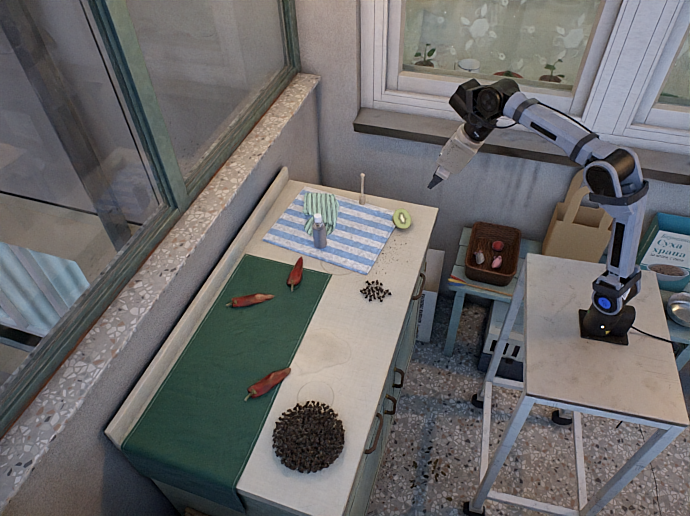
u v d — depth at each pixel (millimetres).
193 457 1023
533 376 1092
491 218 1902
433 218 1484
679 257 1604
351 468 999
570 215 1644
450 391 1975
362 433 1047
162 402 1110
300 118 1688
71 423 944
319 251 1402
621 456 1782
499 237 1881
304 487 978
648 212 1672
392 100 1746
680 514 1648
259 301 1286
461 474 1759
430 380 2010
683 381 1945
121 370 1054
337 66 1671
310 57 1680
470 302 2268
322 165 1993
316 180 1980
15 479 809
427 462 1790
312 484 981
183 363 1176
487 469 1424
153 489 1286
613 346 1136
